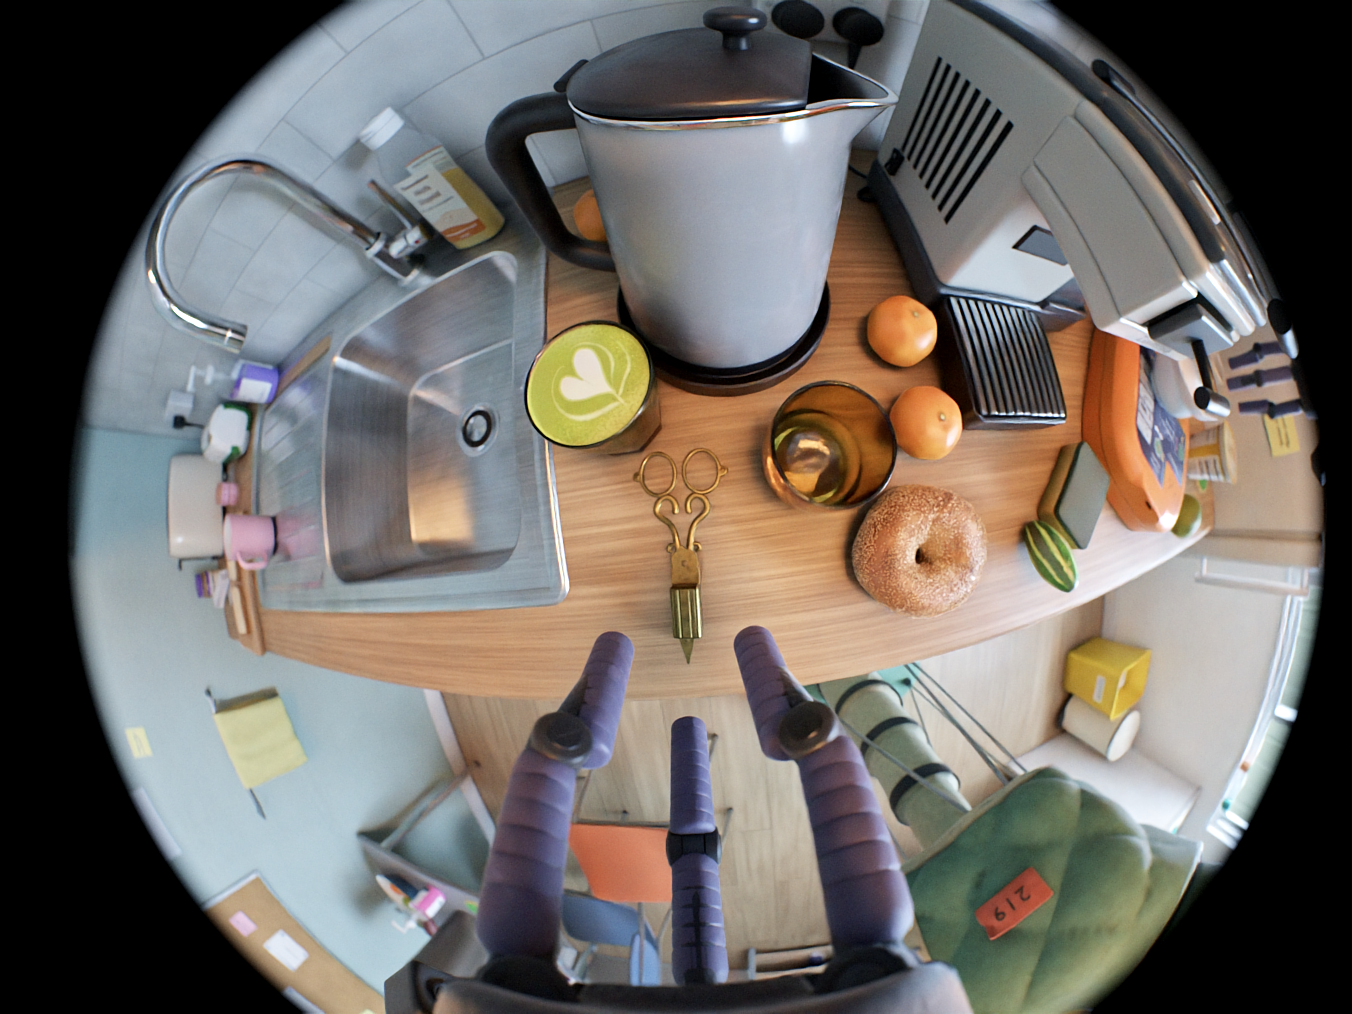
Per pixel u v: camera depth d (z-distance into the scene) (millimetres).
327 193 146
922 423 220
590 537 292
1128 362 176
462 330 421
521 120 90
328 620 335
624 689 94
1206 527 198
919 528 218
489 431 482
